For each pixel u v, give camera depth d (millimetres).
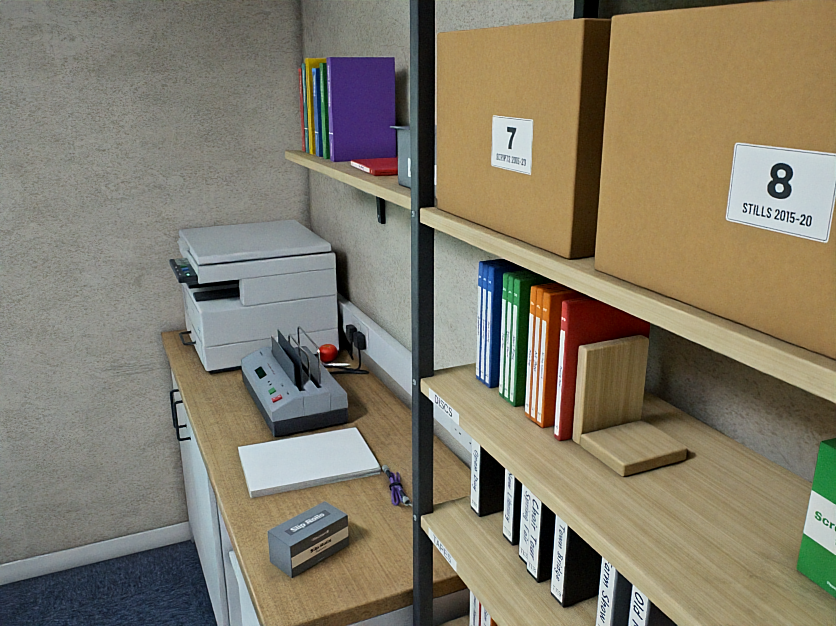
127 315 2579
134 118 2411
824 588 682
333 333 2392
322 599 1302
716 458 917
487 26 1429
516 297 1010
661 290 656
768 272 550
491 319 1085
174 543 2889
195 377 2242
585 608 1020
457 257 1678
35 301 2443
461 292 1683
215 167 2561
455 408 1056
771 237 543
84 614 2509
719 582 695
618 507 816
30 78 2257
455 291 1711
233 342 2261
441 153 1025
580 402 934
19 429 2536
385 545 1450
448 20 1570
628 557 732
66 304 2486
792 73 509
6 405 2497
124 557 2806
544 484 862
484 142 911
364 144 1783
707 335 592
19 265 2392
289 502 1595
